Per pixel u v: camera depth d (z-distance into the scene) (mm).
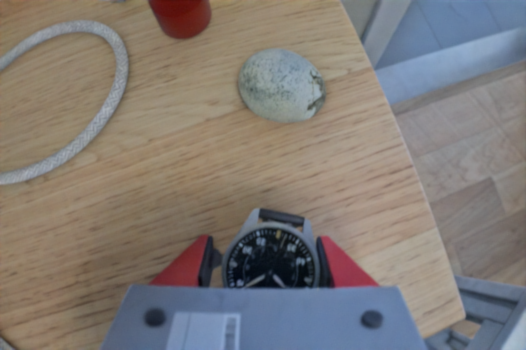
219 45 241
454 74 1196
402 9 550
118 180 225
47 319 209
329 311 99
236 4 247
